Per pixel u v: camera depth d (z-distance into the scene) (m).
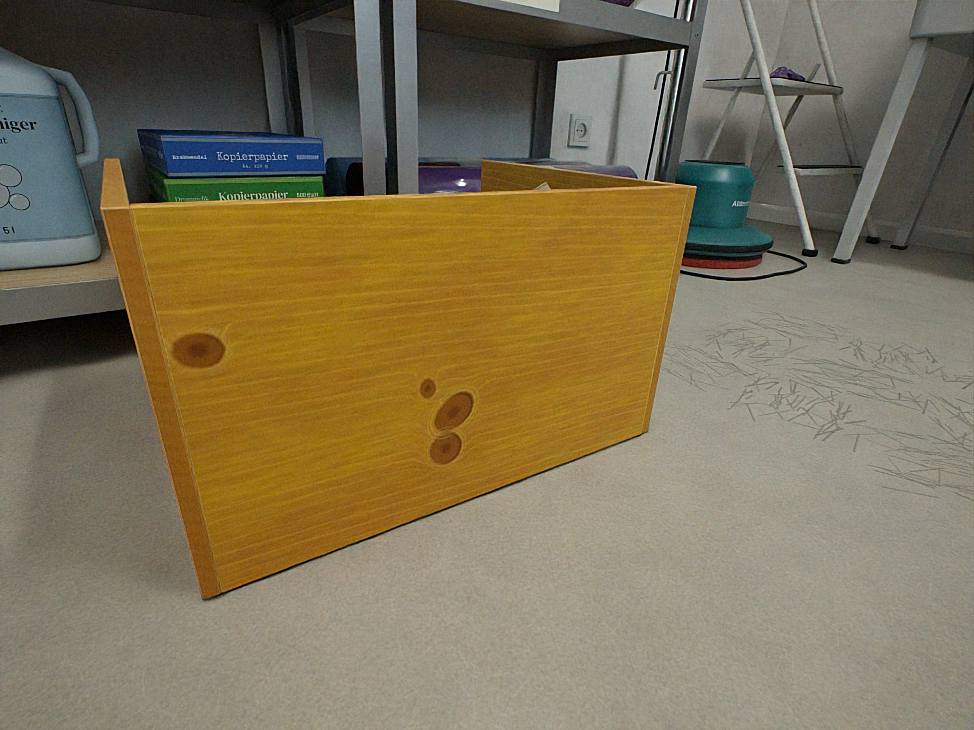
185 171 0.686
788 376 0.729
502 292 0.391
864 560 0.414
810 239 1.475
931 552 0.425
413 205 0.327
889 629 0.356
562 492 0.477
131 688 0.300
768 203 2.080
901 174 1.721
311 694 0.301
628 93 1.596
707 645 0.339
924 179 1.547
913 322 0.971
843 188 1.862
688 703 0.304
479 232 0.361
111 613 0.345
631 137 1.670
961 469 0.535
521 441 0.466
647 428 0.569
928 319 0.991
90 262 0.683
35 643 0.323
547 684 0.312
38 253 0.640
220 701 0.295
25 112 0.589
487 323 0.395
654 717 0.296
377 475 0.392
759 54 1.475
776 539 0.432
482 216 0.357
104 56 0.889
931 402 0.672
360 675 0.312
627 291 0.467
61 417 0.561
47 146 0.611
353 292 0.328
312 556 0.387
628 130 1.652
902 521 0.458
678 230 0.474
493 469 0.459
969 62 1.418
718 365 0.755
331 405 0.349
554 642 0.337
